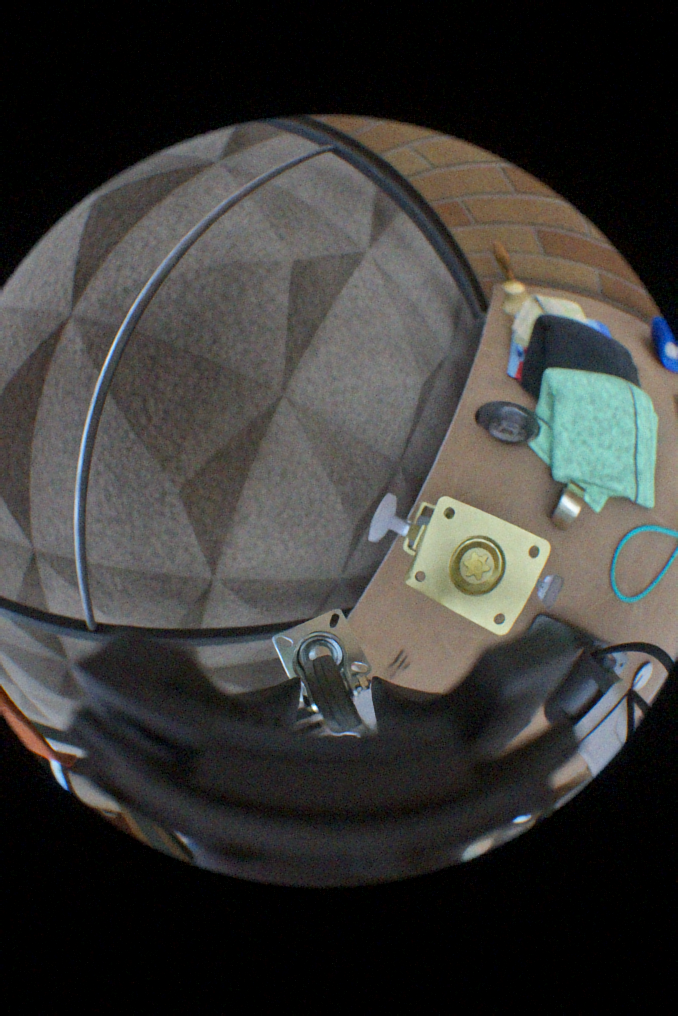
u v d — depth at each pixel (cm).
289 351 25.6
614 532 13.8
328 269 21.4
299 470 34.1
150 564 26.6
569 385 15.8
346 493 40.1
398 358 33.6
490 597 16.7
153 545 25.2
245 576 37.7
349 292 25.8
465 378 51.0
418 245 24.7
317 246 18.3
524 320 20.8
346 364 30.6
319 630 16.7
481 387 32.1
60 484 15.1
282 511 35.4
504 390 28.9
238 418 25.8
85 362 12.5
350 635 16.3
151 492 21.5
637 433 9.1
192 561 30.1
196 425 22.8
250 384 25.6
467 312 41.2
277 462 32.1
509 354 27.9
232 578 36.5
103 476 18.0
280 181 9.9
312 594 49.7
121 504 20.1
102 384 10.5
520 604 14.8
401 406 39.0
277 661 56.4
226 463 27.0
